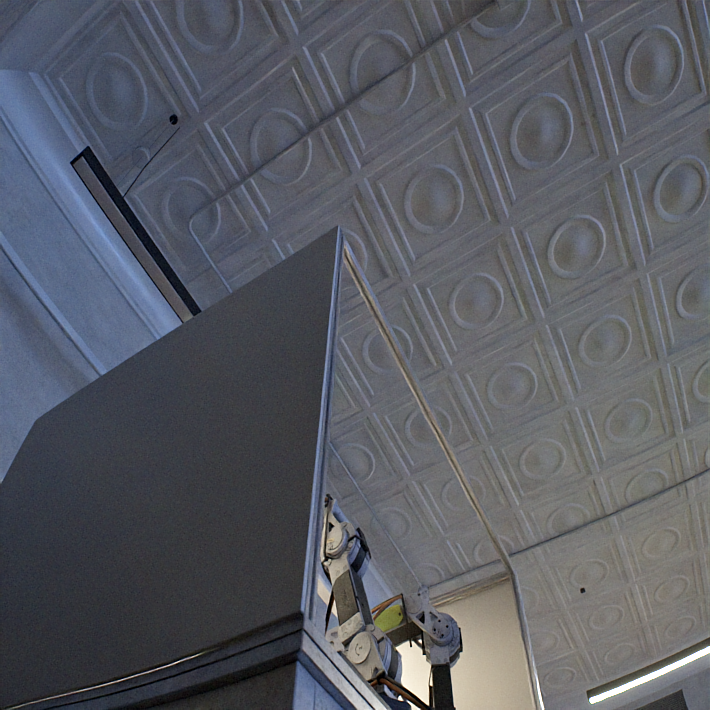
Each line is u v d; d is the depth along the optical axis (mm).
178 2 2467
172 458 835
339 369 3426
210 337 1075
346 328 3287
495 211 2916
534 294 3147
